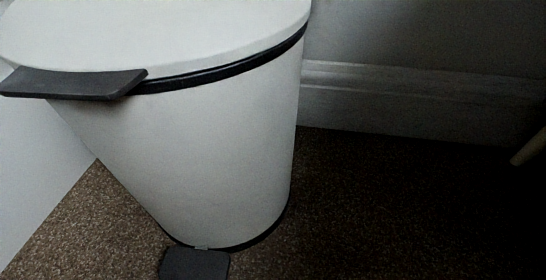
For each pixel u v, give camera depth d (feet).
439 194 1.502
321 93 1.670
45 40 0.433
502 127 1.617
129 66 0.421
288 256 1.267
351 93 1.628
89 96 0.378
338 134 1.873
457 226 1.359
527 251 1.254
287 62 0.623
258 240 1.282
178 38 0.436
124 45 0.422
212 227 1.009
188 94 0.500
